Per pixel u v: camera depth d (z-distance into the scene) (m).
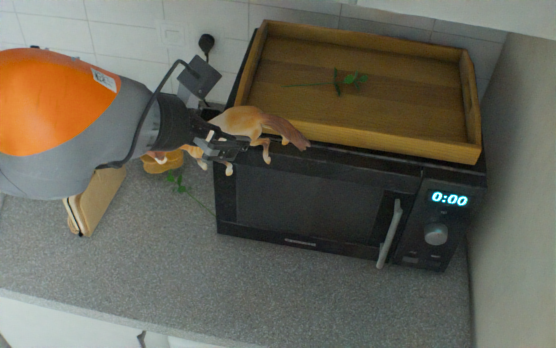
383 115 0.967
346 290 1.058
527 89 0.944
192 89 0.686
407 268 1.097
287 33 1.104
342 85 1.016
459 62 1.081
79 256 1.076
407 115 0.970
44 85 0.509
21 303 1.152
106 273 1.054
